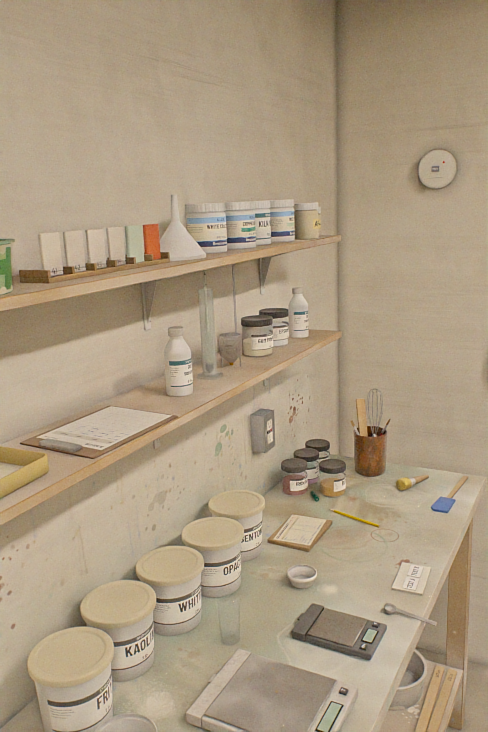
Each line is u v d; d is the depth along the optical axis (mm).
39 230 1192
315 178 2256
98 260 1120
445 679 2182
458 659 2240
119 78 1348
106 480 1412
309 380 2351
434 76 2197
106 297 1366
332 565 1667
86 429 1197
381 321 2477
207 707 1185
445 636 2655
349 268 2487
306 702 1179
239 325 1870
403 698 2067
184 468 1678
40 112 1173
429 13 2161
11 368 1161
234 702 1187
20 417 1188
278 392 2132
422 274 2365
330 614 1437
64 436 1166
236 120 1767
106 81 1315
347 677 1279
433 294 2363
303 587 1571
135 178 1417
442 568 1633
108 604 1308
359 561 1680
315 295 2338
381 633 1375
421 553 1705
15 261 1150
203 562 1443
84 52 1256
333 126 2359
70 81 1230
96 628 1267
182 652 1370
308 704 1175
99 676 1140
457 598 2190
